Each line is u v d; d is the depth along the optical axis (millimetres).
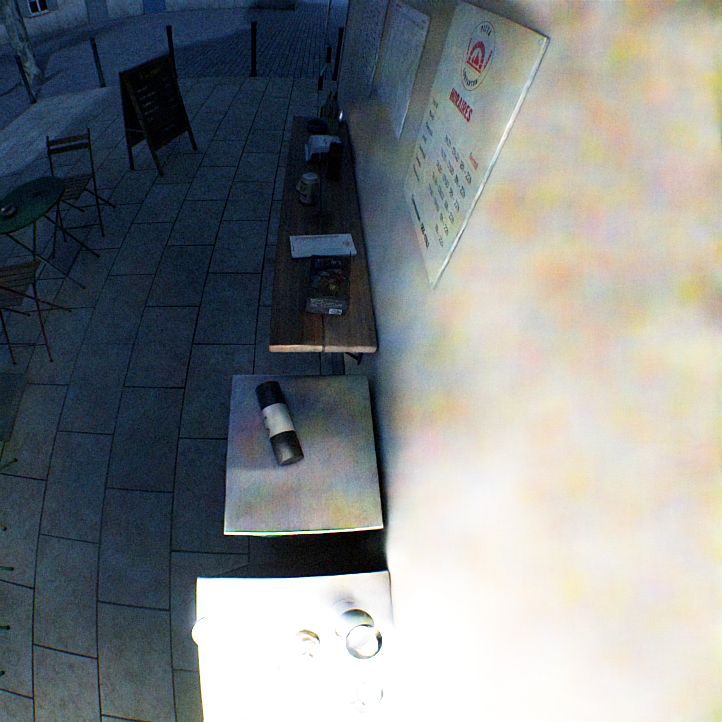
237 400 910
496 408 384
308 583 771
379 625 737
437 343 563
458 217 464
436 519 541
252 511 771
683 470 156
